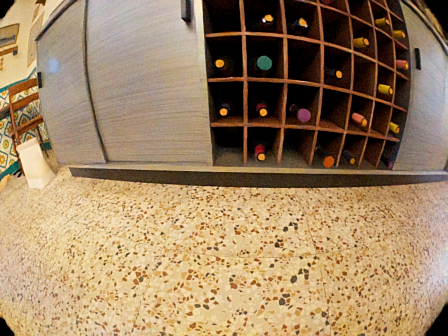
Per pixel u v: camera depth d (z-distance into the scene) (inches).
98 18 10.88
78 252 12.82
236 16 15.62
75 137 20.14
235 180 22.90
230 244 15.35
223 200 21.24
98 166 22.37
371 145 17.86
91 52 13.60
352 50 10.54
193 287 11.41
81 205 20.13
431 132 10.30
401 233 11.06
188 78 15.37
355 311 6.54
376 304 5.94
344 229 14.73
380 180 19.40
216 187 23.75
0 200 16.50
